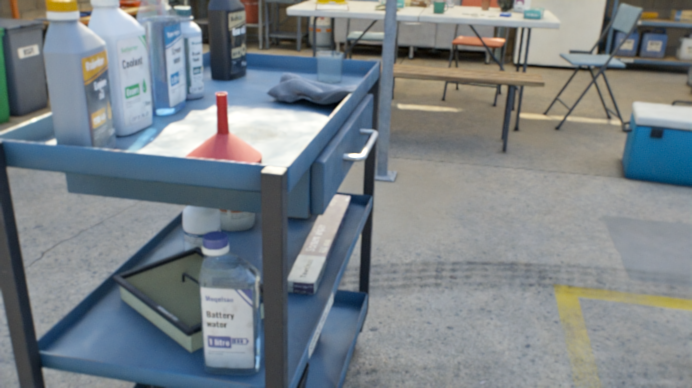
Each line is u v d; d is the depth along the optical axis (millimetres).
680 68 6979
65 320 1180
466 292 2354
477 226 2908
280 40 7908
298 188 1045
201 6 7819
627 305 2302
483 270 2517
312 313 1267
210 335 1049
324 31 7145
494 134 4327
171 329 1168
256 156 975
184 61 1327
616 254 2684
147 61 1134
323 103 1317
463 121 4620
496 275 2482
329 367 1643
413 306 2252
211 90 1455
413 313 2210
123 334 1181
